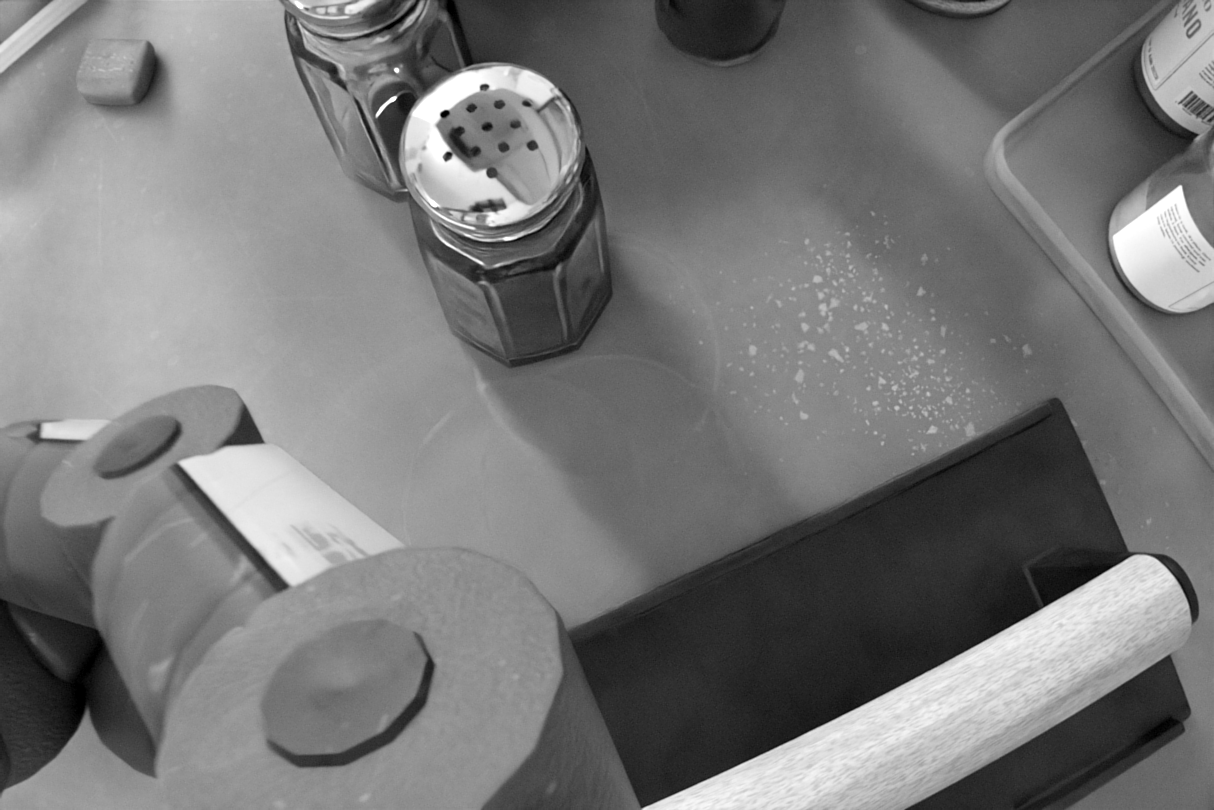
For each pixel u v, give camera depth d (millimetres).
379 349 273
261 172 284
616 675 252
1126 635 189
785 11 296
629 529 264
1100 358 275
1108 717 249
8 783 75
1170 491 267
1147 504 266
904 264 280
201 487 52
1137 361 275
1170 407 272
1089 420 271
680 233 281
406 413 270
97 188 283
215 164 285
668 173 284
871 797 183
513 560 262
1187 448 270
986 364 274
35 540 61
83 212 282
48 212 282
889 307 277
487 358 273
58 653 78
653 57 292
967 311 277
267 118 288
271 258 279
